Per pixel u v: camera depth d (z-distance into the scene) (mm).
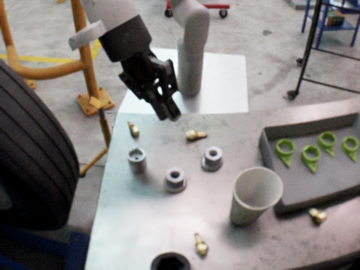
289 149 506
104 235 344
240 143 542
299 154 488
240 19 3098
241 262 289
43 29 2898
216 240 337
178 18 843
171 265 271
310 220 339
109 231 352
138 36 392
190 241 339
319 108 612
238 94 936
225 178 461
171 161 507
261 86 2037
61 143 714
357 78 1992
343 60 2262
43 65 2284
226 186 443
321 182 410
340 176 410
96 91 1817
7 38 1793
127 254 312
